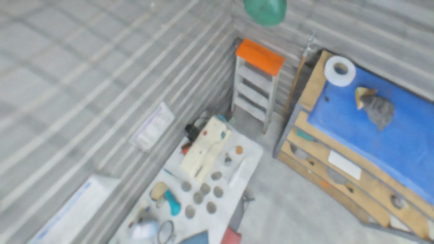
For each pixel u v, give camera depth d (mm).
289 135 1809
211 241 1596
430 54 1127
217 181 1770
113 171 1329
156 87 1314
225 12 1664
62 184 1063
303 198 2322
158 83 1321
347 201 2230
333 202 2316
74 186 1124
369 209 1908
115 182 1369
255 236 2166
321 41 1502
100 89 980
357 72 1380
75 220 1249
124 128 1221
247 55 1863
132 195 1643
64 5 712
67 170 1039
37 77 747
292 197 2323
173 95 1524
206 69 1801
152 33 1095
